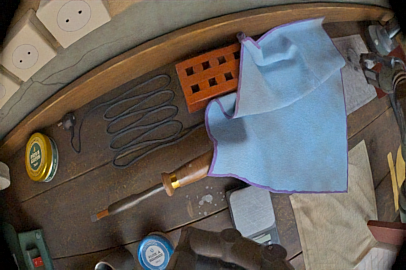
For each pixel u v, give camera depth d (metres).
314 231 0.350
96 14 0.203
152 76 0.404
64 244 0.336
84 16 0.194
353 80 0.409
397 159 0.377
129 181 0.367
